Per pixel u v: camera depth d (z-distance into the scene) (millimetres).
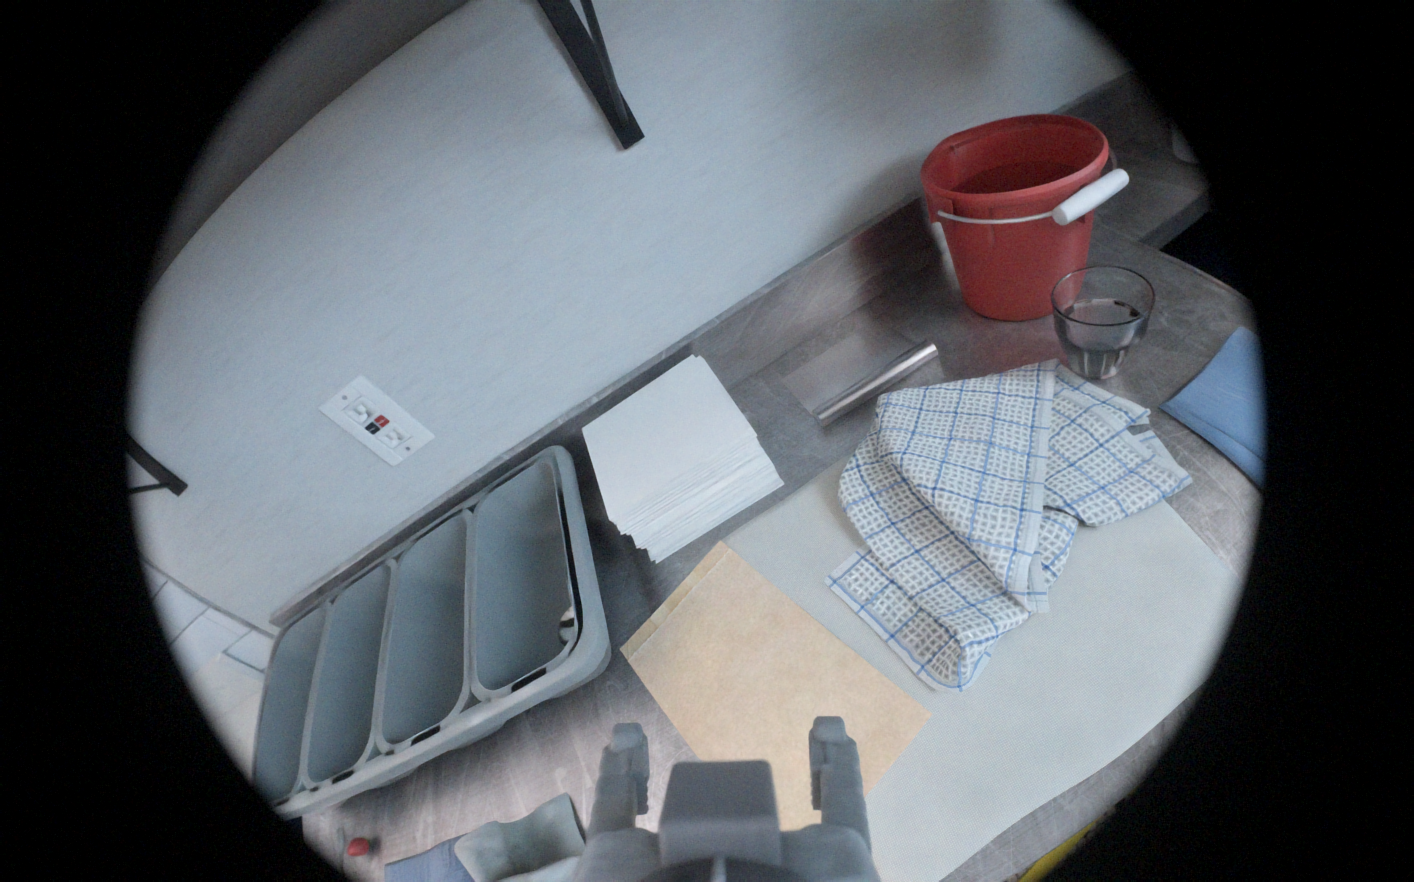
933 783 306
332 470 578
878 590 410
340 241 444
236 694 714
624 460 524
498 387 589
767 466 504
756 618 440
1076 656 313
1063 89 579
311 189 410
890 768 324
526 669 478
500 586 533
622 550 573
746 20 443
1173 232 527
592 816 175
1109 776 256
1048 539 353
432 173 439
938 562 397
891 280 651
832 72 495
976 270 502
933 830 287
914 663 360
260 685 719
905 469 426
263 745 498
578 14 401
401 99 395
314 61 234
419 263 482
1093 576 339
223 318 440
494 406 601
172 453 491
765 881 106
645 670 457
